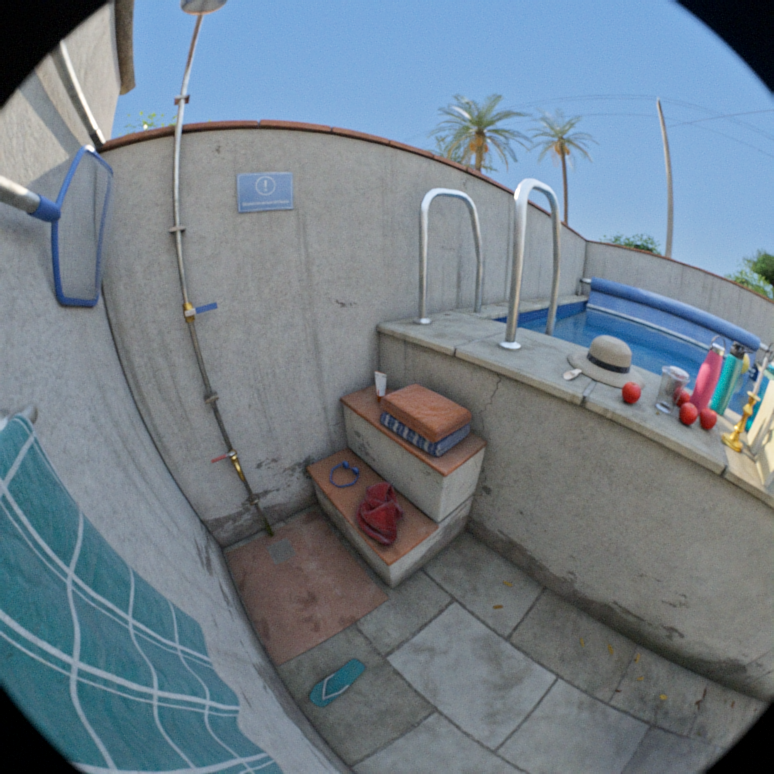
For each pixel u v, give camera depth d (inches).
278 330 38.64
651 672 14.52
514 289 32.98
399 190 41.15
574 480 28.66
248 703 12.42
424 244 42.25
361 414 44.82
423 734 17.29
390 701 22.26
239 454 41.20
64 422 9.71
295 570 41.58
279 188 29.16
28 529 2.56
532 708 18.06
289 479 50.00
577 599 30.90
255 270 32.77
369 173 36.27
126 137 11.30
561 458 29.57
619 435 22.78
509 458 36.34
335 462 51.44
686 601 14.87
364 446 49.41
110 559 6.85
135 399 26.82
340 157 32.04
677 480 17.52
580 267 124.00
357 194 36.96
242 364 36.71
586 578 29.14
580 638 25.95
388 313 51.14
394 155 37.06
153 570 14.89
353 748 15.17
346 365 49.48
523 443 33.72
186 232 24.19
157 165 16.98
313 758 10.47
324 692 22.35
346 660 28.00
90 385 15.03
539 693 19.93
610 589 25.67
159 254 22.98
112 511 12.90
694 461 15.40
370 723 19.01
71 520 5.23
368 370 53.34
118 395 21.77
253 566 41.11
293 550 45.30
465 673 25.47
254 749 4.83
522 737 14.13
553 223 36.18
